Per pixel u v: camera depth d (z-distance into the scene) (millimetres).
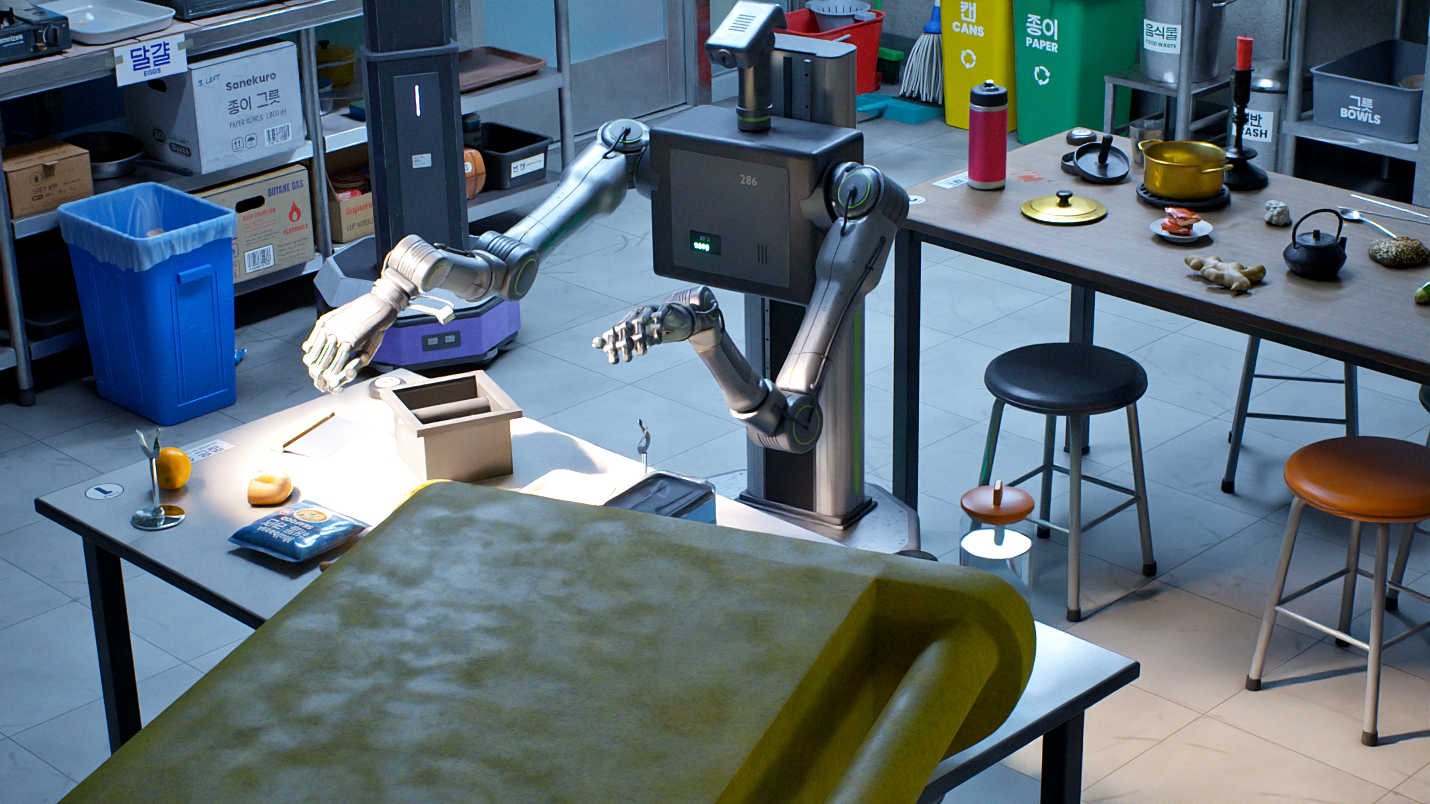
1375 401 6136
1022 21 7954
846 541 4900
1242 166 5259
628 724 2207
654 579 2459
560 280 7043
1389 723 4727
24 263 6790
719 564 2489
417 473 3988
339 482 3991
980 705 2474
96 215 6229
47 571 5432
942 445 5947
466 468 3968
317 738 2186
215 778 2127
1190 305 4685
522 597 2426
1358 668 4923
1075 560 5092
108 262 6051
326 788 2112
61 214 6119
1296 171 7437
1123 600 5205
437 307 6309
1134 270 4811
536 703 2240
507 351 6557
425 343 6323
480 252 4342
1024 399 5012
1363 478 4608
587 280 7038
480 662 2309
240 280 6613
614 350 3923
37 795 4591
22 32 6007
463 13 7741
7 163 6147
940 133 8256
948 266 7083
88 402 6298
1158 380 6286
